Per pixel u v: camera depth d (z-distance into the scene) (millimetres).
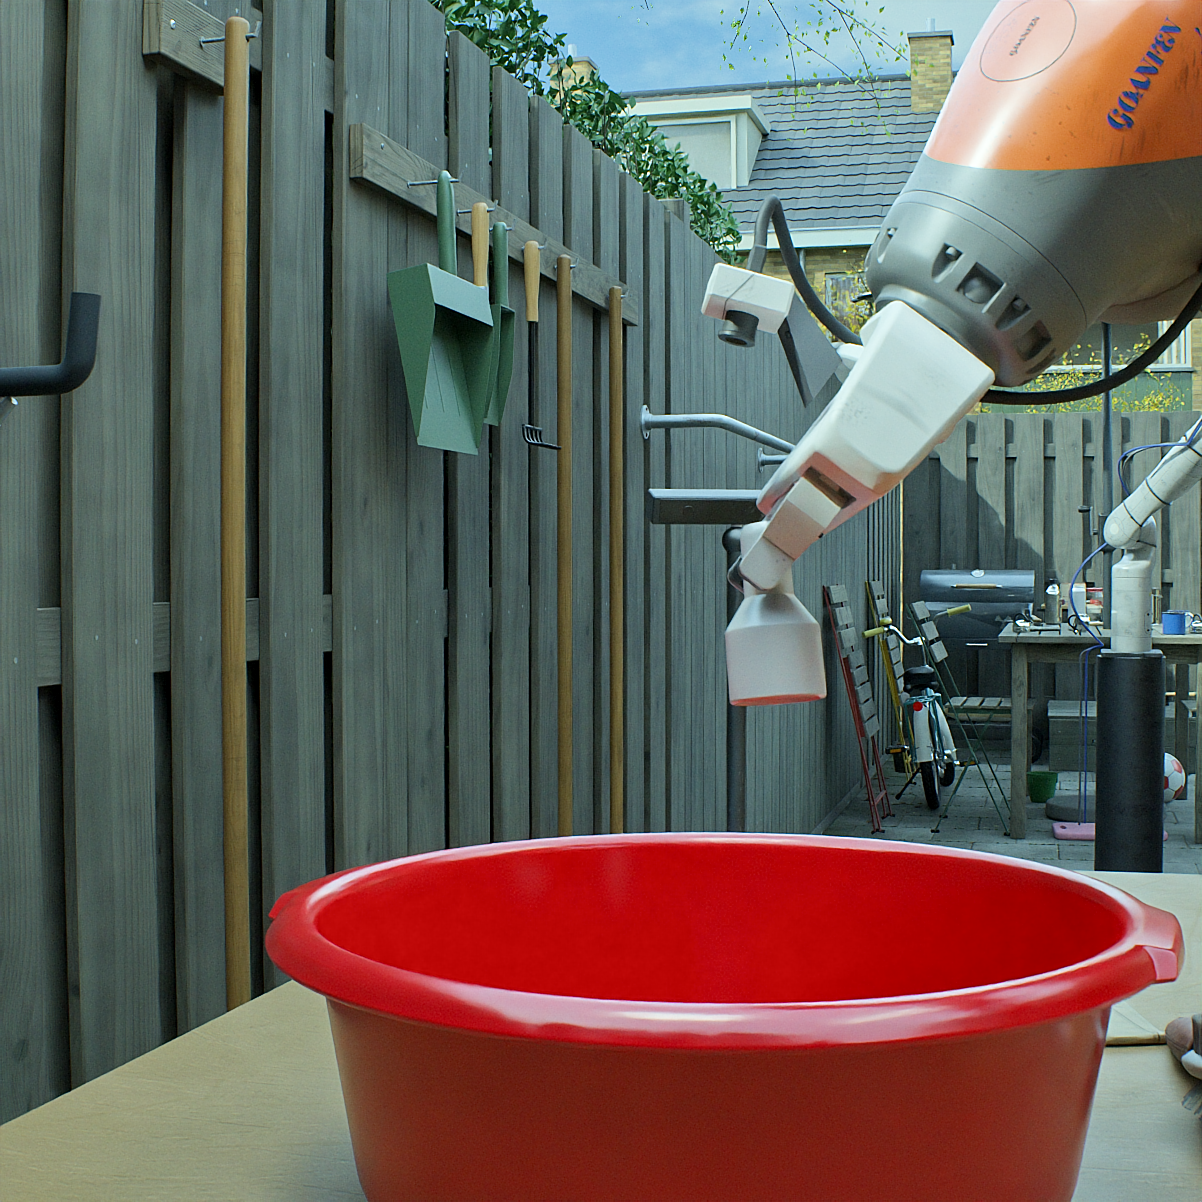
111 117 1549
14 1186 762
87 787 1523
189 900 1705
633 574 3472
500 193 2650
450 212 2195
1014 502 8970
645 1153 592
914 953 883
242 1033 1031
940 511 9042
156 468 1708
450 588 2473
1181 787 6789
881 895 900
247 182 1819
